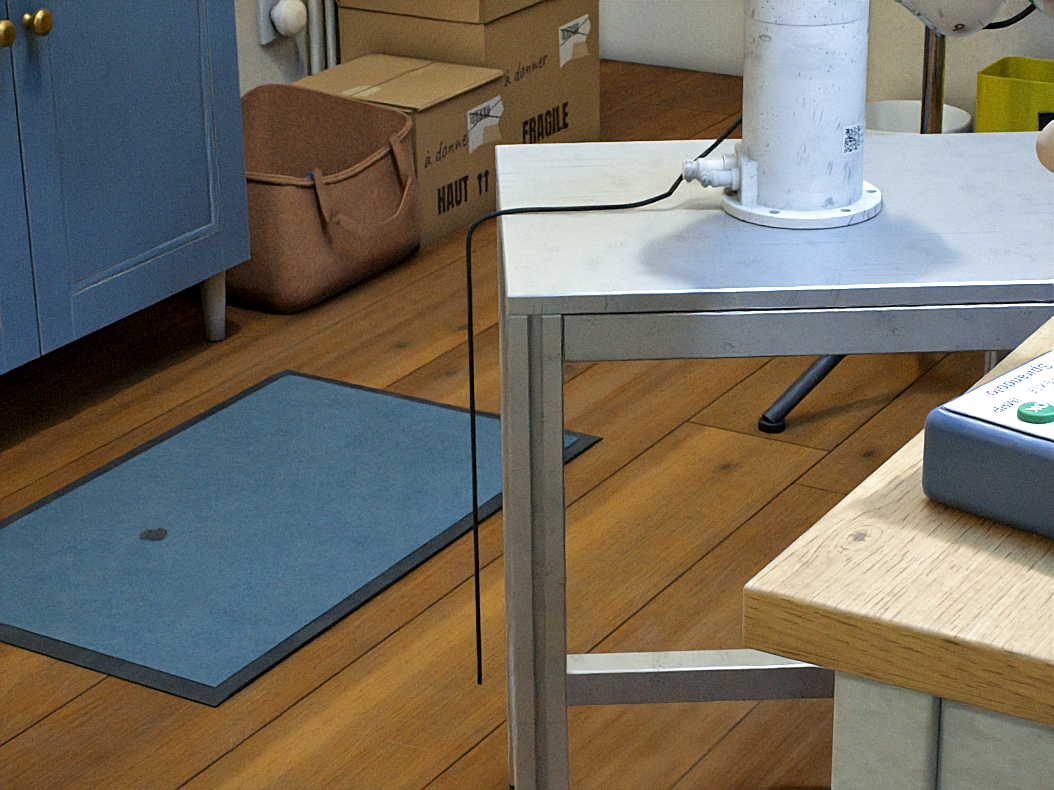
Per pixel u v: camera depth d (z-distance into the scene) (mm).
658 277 1755
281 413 3178
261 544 2808
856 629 989
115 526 2861
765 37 1826
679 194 1941
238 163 3345
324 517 2874
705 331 1742
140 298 3215
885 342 1750
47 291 3053
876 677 991
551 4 4111
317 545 2803
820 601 996
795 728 2409
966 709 1021
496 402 3219
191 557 2779
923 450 1077
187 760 2371
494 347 3410
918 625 975
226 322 3523
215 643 2582
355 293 3631
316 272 3537
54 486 2989
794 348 1749
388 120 3739
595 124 4321
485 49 3956
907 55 3573
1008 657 955
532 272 1770
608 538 2824
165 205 3234
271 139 3872
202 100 3261
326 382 3283
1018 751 1015
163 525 2861
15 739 2415
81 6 3020
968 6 1431
